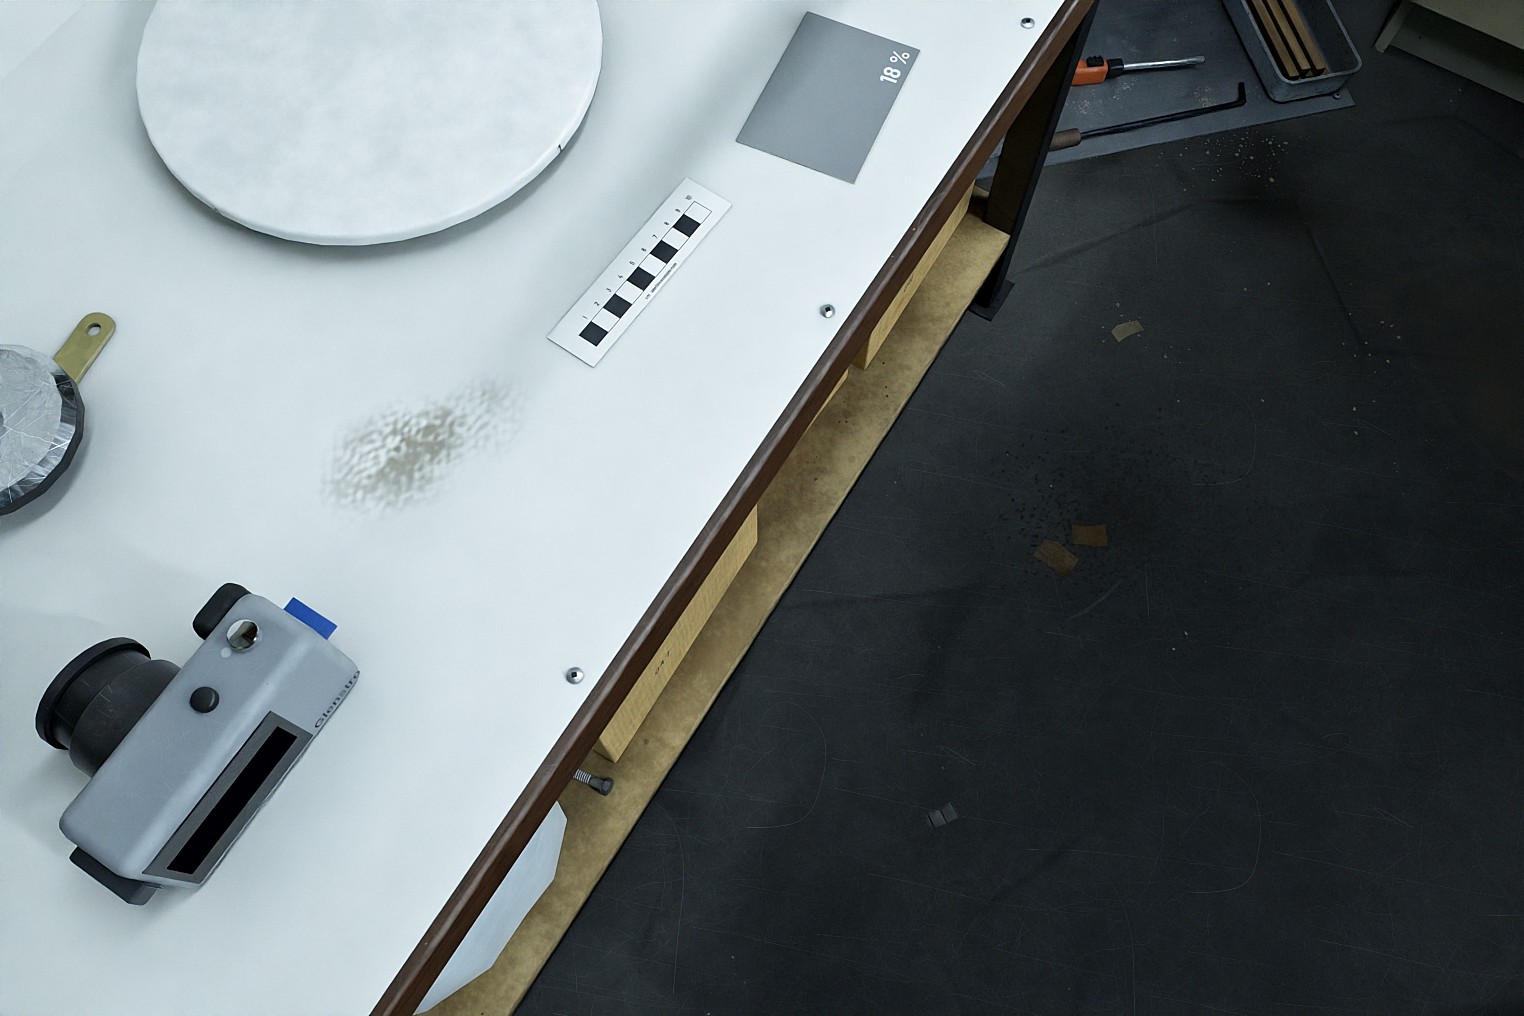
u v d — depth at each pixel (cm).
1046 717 130.8
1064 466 142.0
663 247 63.0
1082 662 133.1
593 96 66.8
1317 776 128.6
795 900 123.5
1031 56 68.3
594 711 54.2
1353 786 128.3
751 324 61.4
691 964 121.1
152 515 57.3
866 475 141.3
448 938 51.5
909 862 125.0
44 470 55.0
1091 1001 120.1
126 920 50.5
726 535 59.5
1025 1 69.6
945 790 127.8
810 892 123.8
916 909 123.3
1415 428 144.2
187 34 65.2
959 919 122.9
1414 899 124.0
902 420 144.1
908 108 66.7
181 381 60.0
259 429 59.0
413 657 54.8
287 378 60.1
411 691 54.2
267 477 58.1
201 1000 49.3
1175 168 158.2
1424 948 122.2
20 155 64.9
